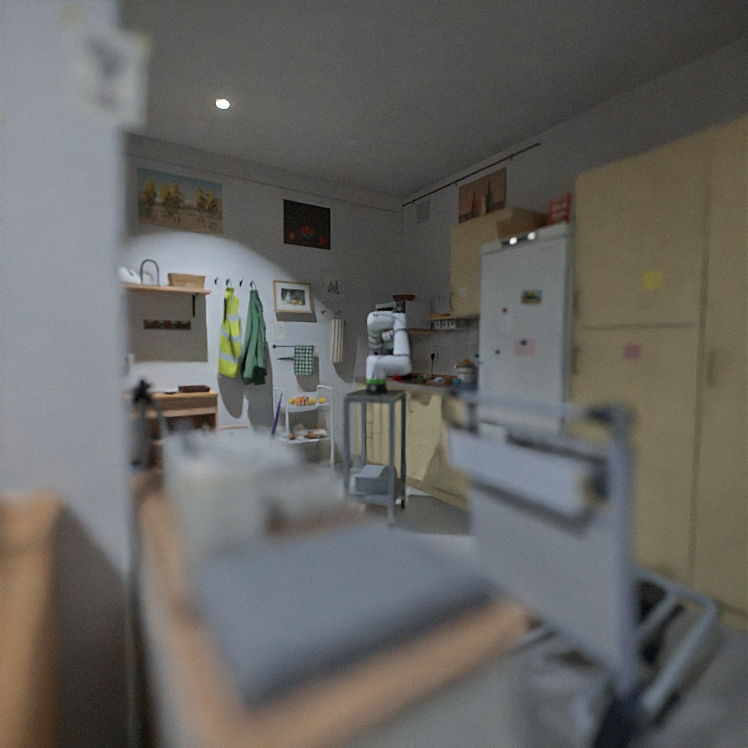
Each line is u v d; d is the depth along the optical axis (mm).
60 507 918
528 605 1361
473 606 589
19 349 868
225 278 3504
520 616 610
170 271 3280
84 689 958
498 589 616
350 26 2075
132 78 951
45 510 794
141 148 3136
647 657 1595
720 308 1767
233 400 3587
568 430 2350
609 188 2129
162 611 641
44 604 696
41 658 641
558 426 2328
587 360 2248
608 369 2158
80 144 906
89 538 949
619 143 2639
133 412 2912
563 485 1055
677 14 1996
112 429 963
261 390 3714
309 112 2831
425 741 517
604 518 1078
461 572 608
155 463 3084
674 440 1921
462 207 3732
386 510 3133
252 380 3616
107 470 962
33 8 854
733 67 2166
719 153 1755
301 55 2281
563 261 2278
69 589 934
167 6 1956
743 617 1788
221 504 672
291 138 3182
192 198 3322
